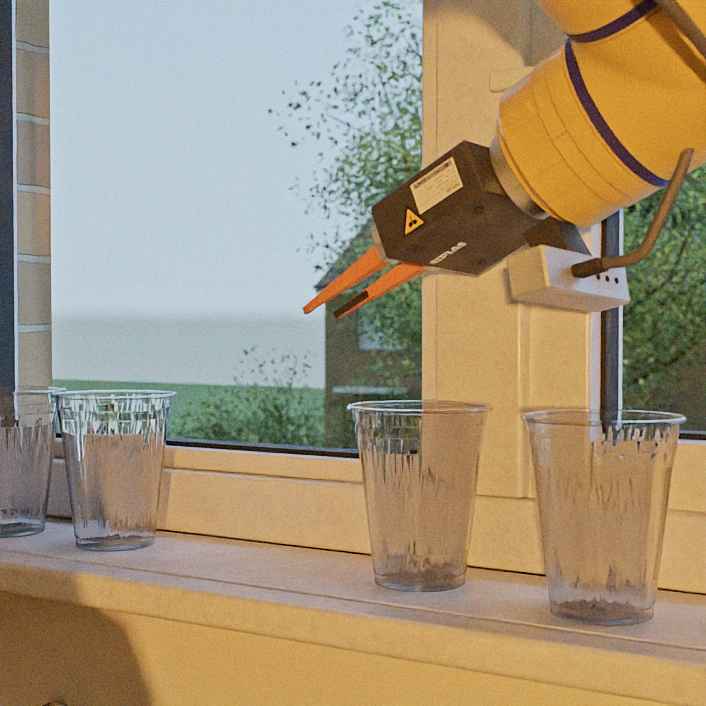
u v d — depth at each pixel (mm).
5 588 901
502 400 864
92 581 854
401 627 722
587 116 643
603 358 859
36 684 935
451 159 702
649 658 644
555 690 708
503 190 703
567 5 600
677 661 637
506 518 864
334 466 955
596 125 642
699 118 623
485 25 864
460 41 875
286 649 809
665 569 804
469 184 693
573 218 687
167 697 865
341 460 953
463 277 878
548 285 657
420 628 715
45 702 931
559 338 855
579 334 847
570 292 674
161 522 1035
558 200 676
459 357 881
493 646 689
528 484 868
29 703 940
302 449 985
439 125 885
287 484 965
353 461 947
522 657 680
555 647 671
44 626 929
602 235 857
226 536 1000
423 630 714
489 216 719
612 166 653
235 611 787
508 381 861
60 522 1077
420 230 715
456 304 881
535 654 676
